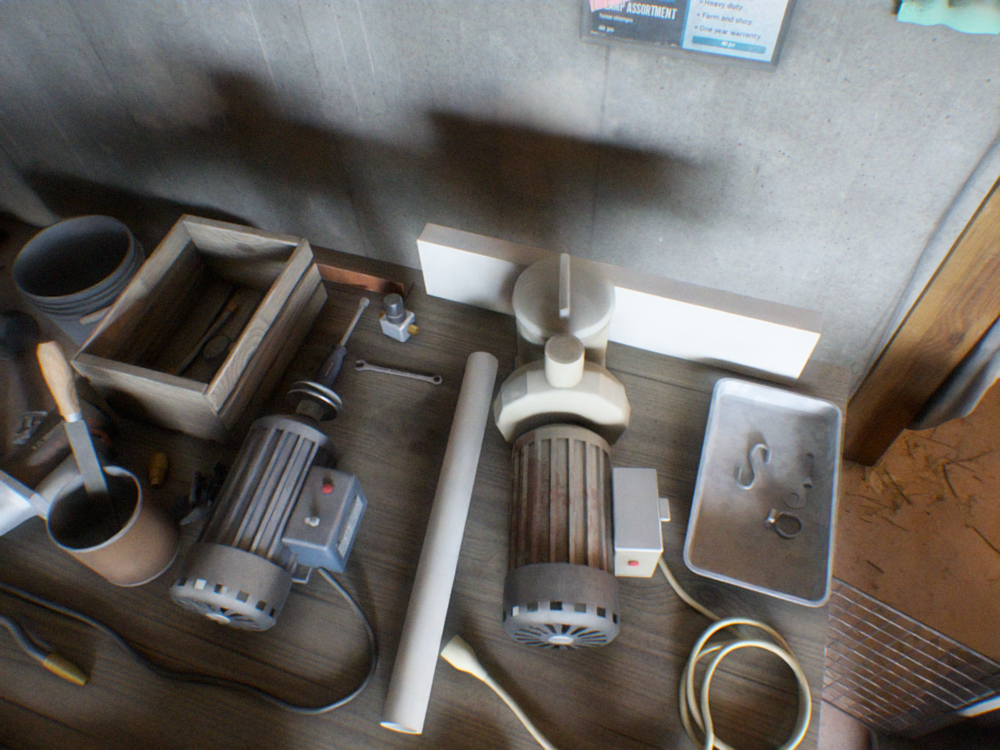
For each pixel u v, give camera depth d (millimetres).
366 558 968
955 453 1871
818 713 835
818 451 1020
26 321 2159
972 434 1900
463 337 1174
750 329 1024
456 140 1511
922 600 1665
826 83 1139
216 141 1805
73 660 912
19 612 951
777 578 921
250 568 831
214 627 926
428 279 1198
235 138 1769
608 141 1373
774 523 955
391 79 1448
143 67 1692
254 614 827
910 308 1422
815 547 940
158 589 958
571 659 881
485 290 1168
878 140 1180
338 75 1491
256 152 1781
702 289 1041
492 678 873
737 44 1136
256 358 1048
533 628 797
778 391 1050
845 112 1164
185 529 1005
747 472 1007
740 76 1180
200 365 1157
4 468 974
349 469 1046
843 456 1868
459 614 919
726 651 863
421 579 903
